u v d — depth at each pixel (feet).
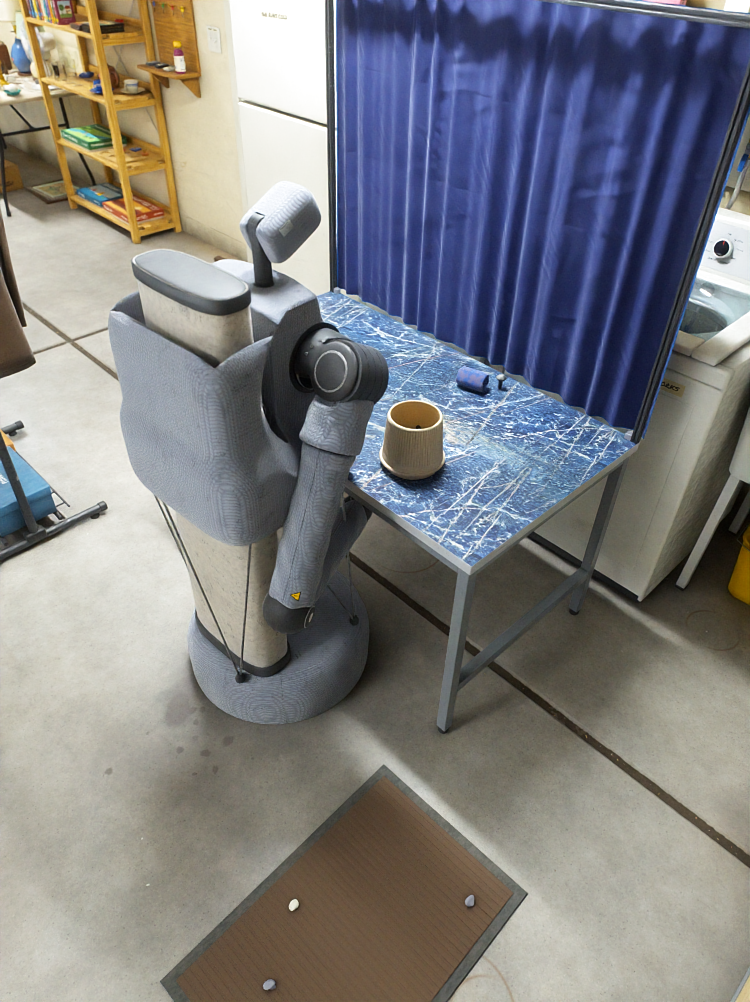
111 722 6.757
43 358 11.823
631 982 5.246
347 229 8.091
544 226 6.278
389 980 5.196
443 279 7.349
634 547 7.620
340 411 4.805
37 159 20.105
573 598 7.769
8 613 7.724
